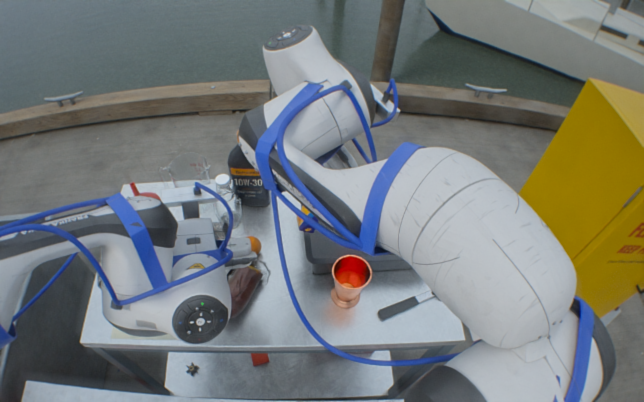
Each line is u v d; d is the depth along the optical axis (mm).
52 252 362
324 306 846
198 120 2450
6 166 2303
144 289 446
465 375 260
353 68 436
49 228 337
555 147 1161
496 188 255
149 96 2319
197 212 581
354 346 807
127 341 800
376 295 860
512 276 224
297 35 417
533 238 227
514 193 258
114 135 2402
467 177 265
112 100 2320
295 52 417
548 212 1245
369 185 315
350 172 335
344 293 787
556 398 235
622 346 1616
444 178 272
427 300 853
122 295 440
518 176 2220
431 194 273
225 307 460
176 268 529
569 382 242
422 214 277
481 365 262
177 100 2332
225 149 2289
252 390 1359
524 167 2269
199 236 555
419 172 287
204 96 2321
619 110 833
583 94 962
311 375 1389
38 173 2241
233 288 800
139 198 440
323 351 857
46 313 1125
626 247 991
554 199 1202
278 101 428
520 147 2377
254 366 1405
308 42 414
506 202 245
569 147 1082
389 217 304
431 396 257
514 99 2384
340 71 417
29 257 344
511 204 244
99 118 2395
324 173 354
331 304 849
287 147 400
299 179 338
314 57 417
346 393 1354
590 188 1001
